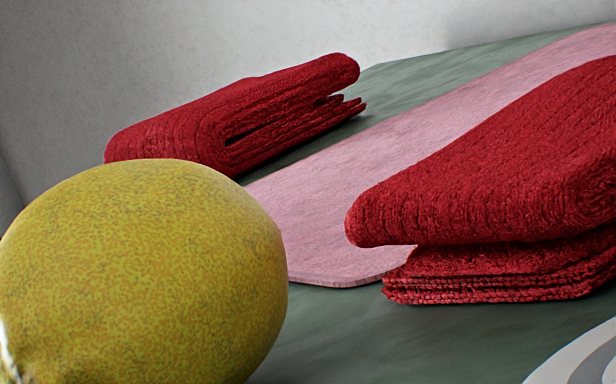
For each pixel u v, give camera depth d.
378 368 0.473
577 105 0.514
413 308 0.517
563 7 0.975
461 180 0.495
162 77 1.412
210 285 0.461
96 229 0.457
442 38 1.079
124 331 0.449
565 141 0.491
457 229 0.483
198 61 1.351
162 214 0.465
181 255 0.459
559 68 0.802
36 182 1.732
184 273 0.458
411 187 0.508
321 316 0.549
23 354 0.452
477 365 0.443
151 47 1.406
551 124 0.510
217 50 1.319
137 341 0.450
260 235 0.481
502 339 0.456
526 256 0.474
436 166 0.521
